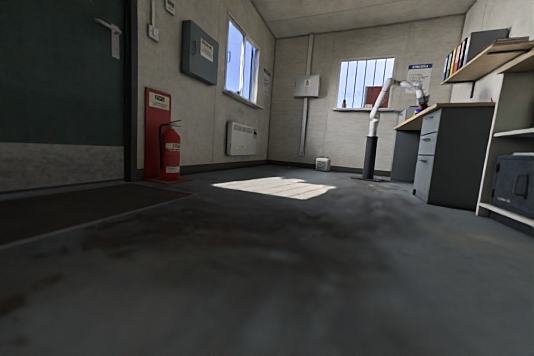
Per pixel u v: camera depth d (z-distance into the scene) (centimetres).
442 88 319.9
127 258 59.6
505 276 65.9
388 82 261.9
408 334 41.3
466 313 48.5
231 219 97.1
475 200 150.3
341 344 37.9
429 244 85.0
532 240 99.7
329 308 46.2
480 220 126.6
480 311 49.6
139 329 38.1
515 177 109.7
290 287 52.2
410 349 38.2
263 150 407.4
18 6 106.6
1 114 105.0
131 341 35.9
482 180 135.7
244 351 35.3
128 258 59.6
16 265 54.2
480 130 146.9
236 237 78.5
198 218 95.2
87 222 82.3
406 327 42.9
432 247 82.4
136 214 94.2
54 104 122.0
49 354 33.2
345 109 359.3
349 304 47.9
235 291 49.4
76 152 133.3
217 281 52.5
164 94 181.5
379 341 39.2
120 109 155.3
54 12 119.0
